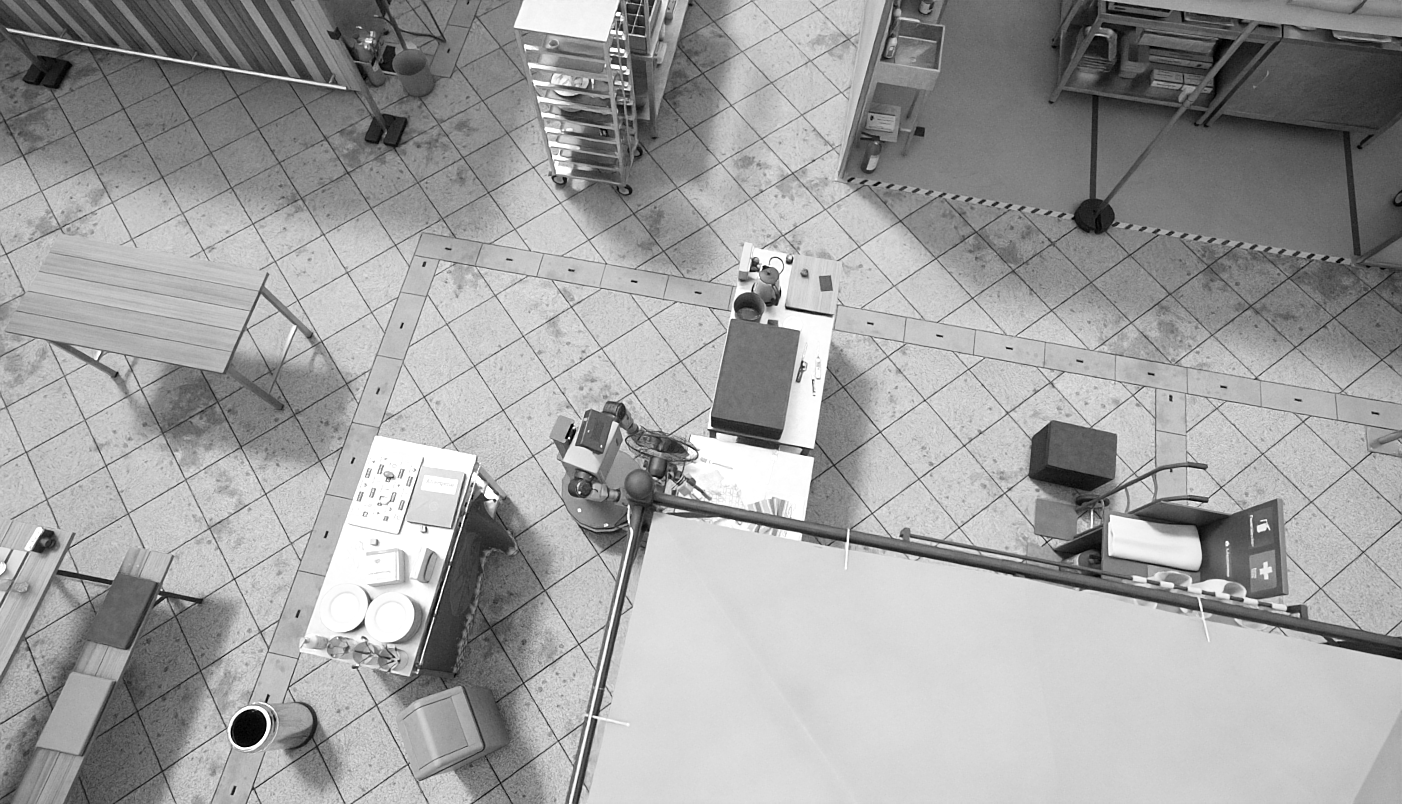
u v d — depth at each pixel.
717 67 6.478
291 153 6.197
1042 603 2.869
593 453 4.053
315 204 6.031
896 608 2.831
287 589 5.021
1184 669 2.747
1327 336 5.617
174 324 4.787
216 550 5.108
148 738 4.724
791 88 6.400
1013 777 2.372
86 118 6.319
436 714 4.015
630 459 5.045
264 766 4.661
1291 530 5.134
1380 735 2.604
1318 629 2.906
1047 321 5.664
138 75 6.471
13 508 5.210
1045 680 2.625
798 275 4.766
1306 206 5.991
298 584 5.031
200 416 5.431
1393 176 6.079
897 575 2.927
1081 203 5.920
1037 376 5.517
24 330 4.776
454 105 6.353
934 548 3.012
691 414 5.426
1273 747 2.546
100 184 6.100
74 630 4.938
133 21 6.122
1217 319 5.668
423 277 5.804
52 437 5.384
